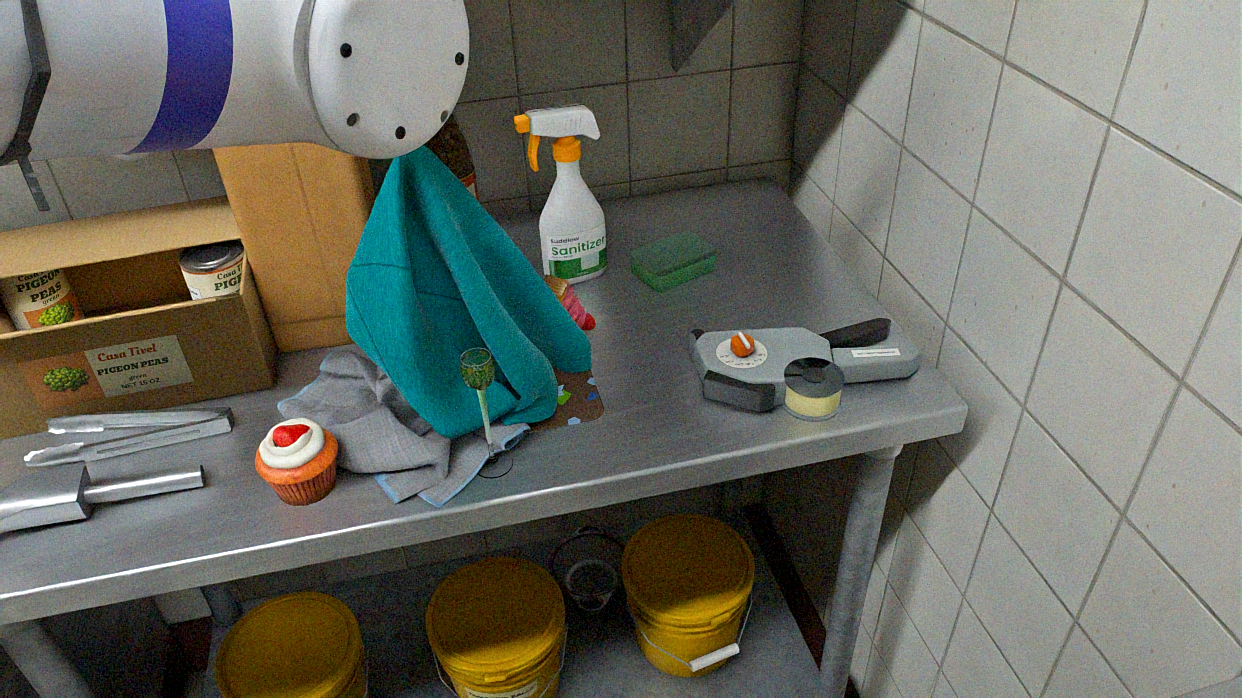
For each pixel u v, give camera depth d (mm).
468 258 837
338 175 927
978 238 929
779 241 1204
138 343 917
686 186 1362
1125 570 791
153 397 959
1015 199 857
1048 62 777
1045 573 911
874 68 1079
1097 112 730
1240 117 599
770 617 1507
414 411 908
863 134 1136
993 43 848
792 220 1248
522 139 1256
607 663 1449
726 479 900
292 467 813
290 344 1036
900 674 1304
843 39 1143
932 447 1100
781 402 932
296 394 981
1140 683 794
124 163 1145
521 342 886
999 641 1020
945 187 973
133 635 1478
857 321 1051
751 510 1841
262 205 932
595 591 1552
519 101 1223
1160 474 730
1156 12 652
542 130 1016
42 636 880
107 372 926
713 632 1344
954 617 1116
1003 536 977
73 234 1026
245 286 939
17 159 299
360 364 962
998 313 917
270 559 818
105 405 948
